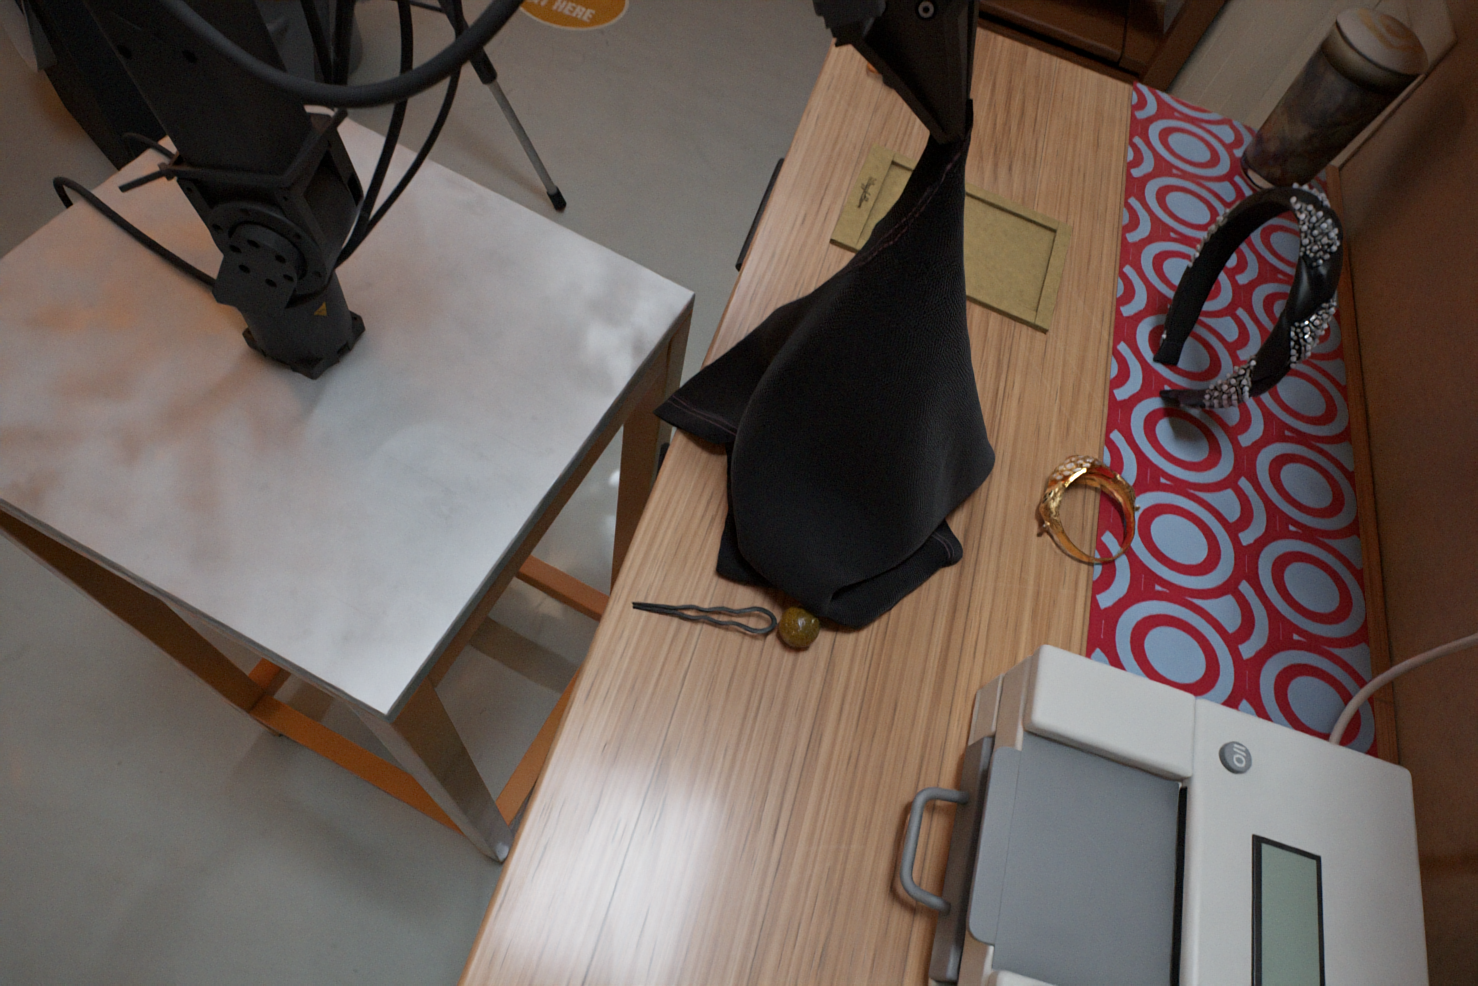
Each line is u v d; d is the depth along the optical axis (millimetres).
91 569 670
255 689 1001
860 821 456
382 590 473
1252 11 1141
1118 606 545
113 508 465
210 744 1115
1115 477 561
